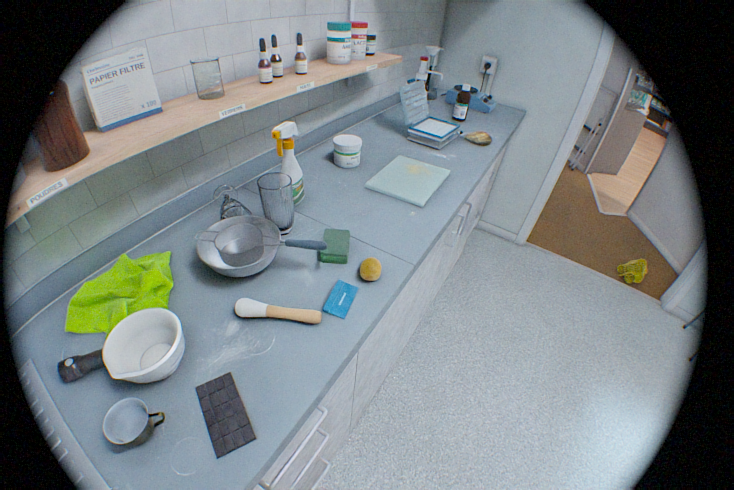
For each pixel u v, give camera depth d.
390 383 1.451
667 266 2.174
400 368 1.508
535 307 1.821
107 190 0.624
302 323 0.599
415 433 1.293
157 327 0.530
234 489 0.395
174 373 0.510
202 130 0.765
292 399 0.493
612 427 1.299
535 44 1.483
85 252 0.626
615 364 1.547
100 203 0.622
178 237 0.763
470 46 1.672
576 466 1.184
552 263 2.115
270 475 0.553
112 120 0.513
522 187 2.000
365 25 0.927
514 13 1.443
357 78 1.228
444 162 1.129
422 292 1.218
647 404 1.369
